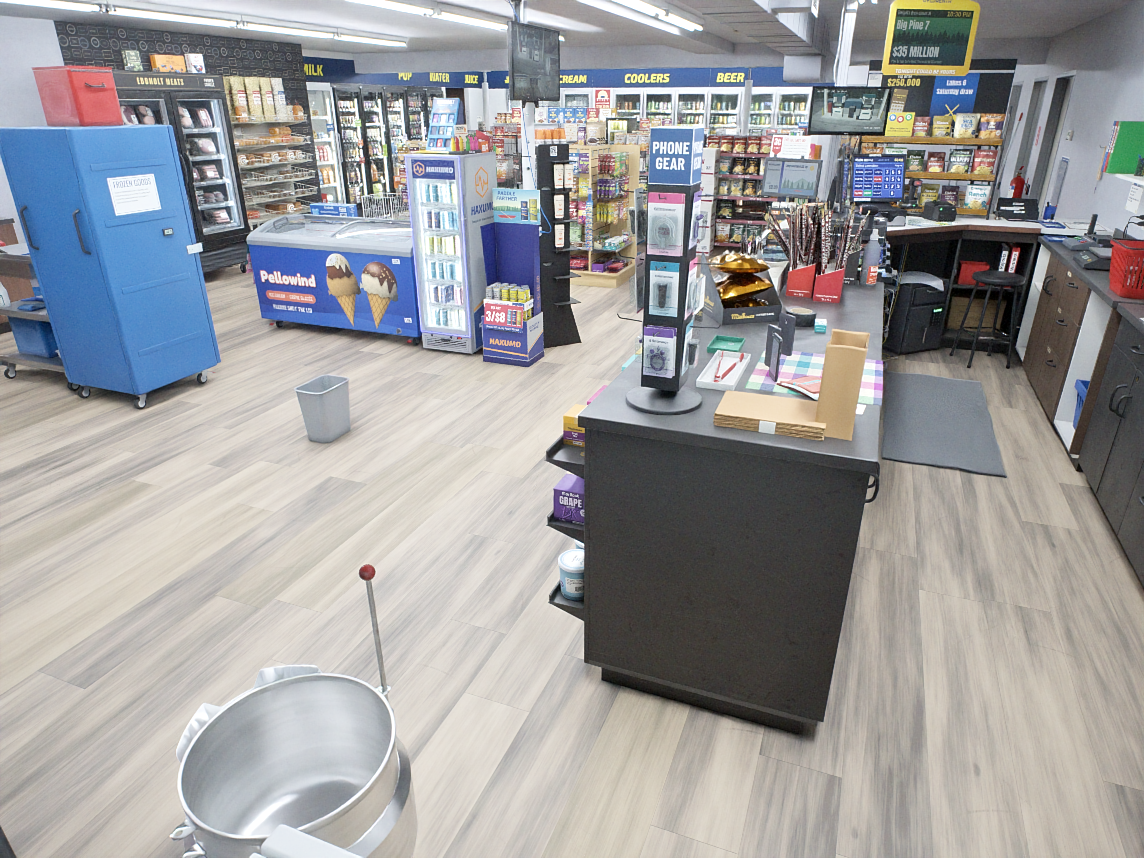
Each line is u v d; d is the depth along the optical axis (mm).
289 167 9400
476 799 1962
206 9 5892
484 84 10527
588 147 7257
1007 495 3499
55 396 4673
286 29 6764
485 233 5028
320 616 2665
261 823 1655
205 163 7733
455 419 4337
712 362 2346
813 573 1906
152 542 3111
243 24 6322
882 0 5374
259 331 6017
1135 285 3358
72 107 3951
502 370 5136
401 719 2218
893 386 4830
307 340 5787
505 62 10237
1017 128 9032
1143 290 3357
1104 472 3249
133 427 4223
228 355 5440
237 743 1589
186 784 1410
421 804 1947
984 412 4415
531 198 4967
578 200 7503
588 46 9748
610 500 2050
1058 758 2081
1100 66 5862
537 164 5052
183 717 2219
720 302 2759
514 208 5042
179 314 4558
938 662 2447
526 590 2812
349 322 5711
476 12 6049
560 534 3179
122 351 4286
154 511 3349
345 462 3814
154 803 1942
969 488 3564
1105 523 3263
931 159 5478
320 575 2897
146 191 4220
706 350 2485
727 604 2042
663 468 1948
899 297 5371
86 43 6801
